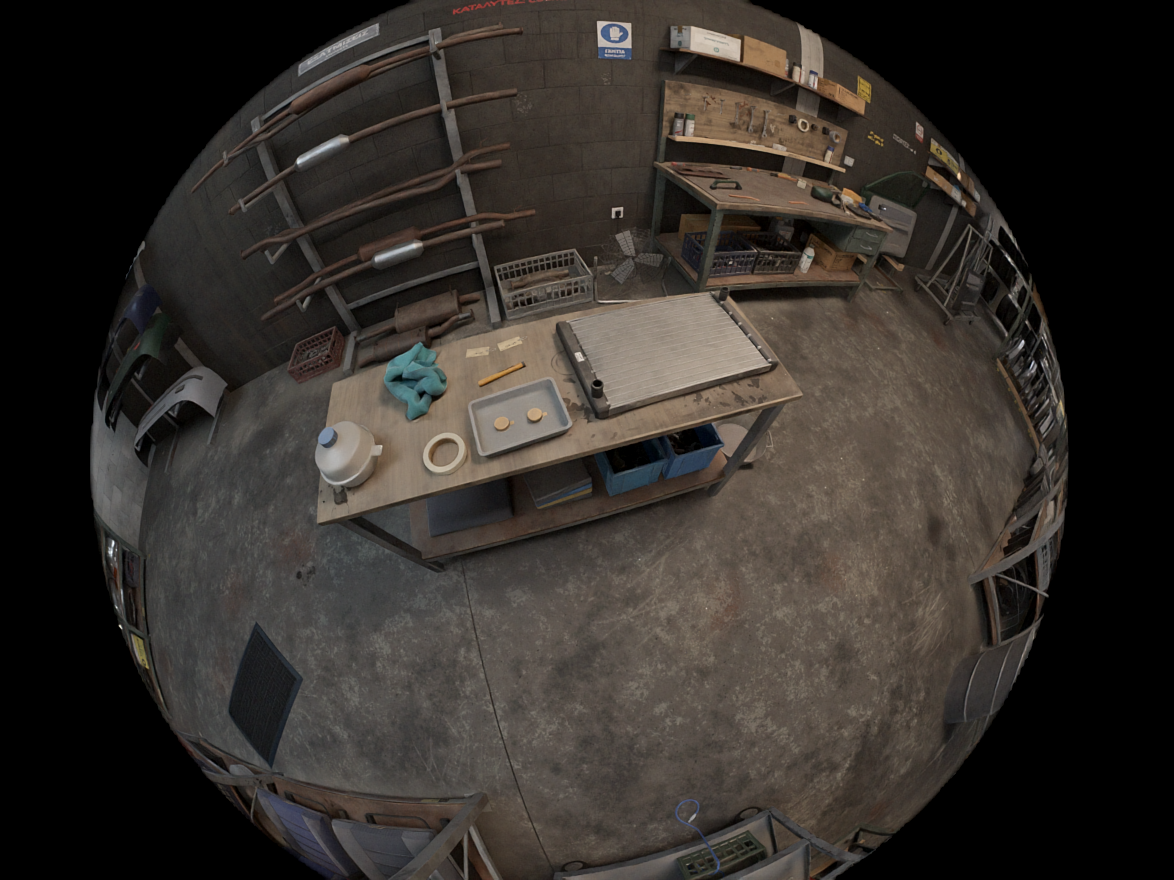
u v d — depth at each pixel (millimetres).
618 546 1516
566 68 1135
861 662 1160
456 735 1139
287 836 415
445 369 972
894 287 2520
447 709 1193
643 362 909
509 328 1040
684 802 965
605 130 1556
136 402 1444
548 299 2187
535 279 2287
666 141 1670
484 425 868
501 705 1209
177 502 1668
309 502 1655
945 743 715
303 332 2107
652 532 1539
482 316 2267
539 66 1096
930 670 1037
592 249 2358
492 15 677
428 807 876
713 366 899
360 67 601
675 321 984
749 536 1504
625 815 955
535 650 1319
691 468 1366
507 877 765
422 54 726
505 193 1809
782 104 1340
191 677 1025
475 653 1313
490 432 857
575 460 1271
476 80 1093
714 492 1550
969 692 711
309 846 447
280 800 587
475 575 1472
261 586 1413
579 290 2175
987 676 618
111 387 786
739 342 943
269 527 1583
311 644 1291
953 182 1365
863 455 1669
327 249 1674
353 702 1175
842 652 1202
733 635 1304
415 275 2120
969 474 1549
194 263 1112
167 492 1716
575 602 1409
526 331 1029
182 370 1677
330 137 1053
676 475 1369
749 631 1305
